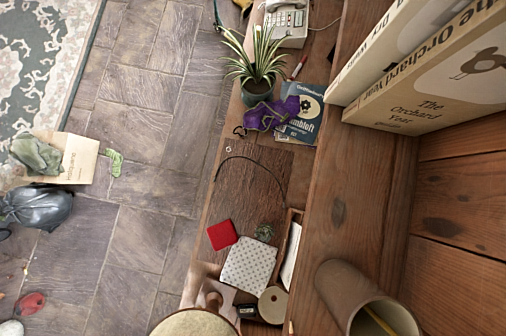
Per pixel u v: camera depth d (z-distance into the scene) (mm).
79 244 1482
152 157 1553
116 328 1414
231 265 627
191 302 626
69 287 1448
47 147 1212
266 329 591
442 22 137
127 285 1447
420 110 209
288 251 586
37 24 1676
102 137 1574
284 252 569
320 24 732
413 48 162
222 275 622
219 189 662
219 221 651
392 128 267
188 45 1660
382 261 261
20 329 1398
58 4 1696
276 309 617
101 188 1529
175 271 1457
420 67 151
